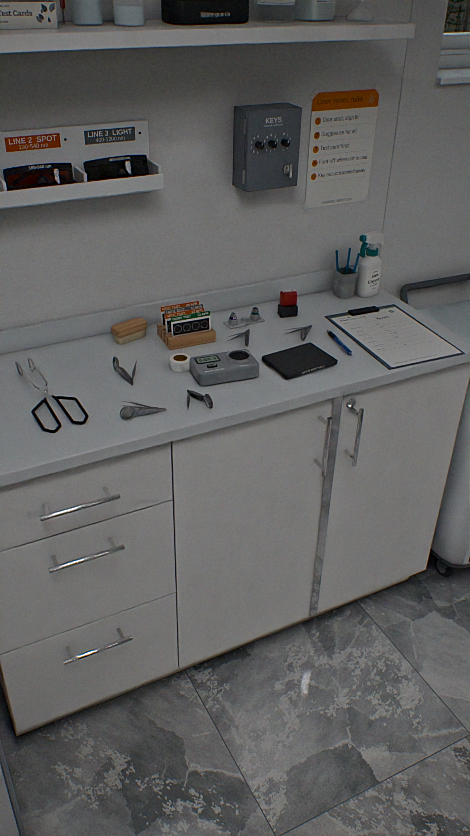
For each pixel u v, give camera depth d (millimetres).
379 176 2060
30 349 1810
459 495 2175
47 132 1584
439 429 1977
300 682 2064
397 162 2062
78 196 1603
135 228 1799
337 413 1753
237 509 1765
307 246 2066
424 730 1943
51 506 1501
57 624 1678
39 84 1536
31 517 1492
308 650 2159
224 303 2014
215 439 1618
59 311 1815
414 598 2340
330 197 2017
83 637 1739
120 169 1700
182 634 1906
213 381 1670
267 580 1958
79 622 1708
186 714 1971
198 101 1713
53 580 1605
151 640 1860
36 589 1595
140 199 1767
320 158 1940
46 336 1816
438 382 1877
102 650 1727
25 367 1733
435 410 1928
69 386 1663
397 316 2006
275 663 2117
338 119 1906
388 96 1943
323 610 2155
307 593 2074
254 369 1692
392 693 2039
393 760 1869
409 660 2135
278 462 1749
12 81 1510
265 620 2045
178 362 1716
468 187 2234
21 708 1763
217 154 1801
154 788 1794
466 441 2085
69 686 1803
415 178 2123
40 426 1509
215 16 1489
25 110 1549
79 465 1457
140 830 1707
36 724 1817
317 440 1774
